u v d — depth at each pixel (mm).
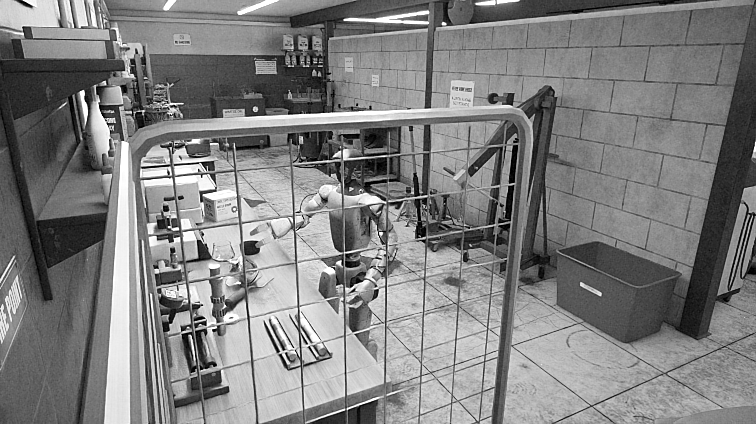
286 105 9793
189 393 1152
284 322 1492
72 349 1088
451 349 2908
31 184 930
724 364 2784
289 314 1518
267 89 9678
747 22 2574
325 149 9278
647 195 3221
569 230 3864
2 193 736
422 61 5466
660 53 3016
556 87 3790
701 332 3045
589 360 2811
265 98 9709
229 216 2465
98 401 133
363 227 2137
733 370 2730
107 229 269
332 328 1475
